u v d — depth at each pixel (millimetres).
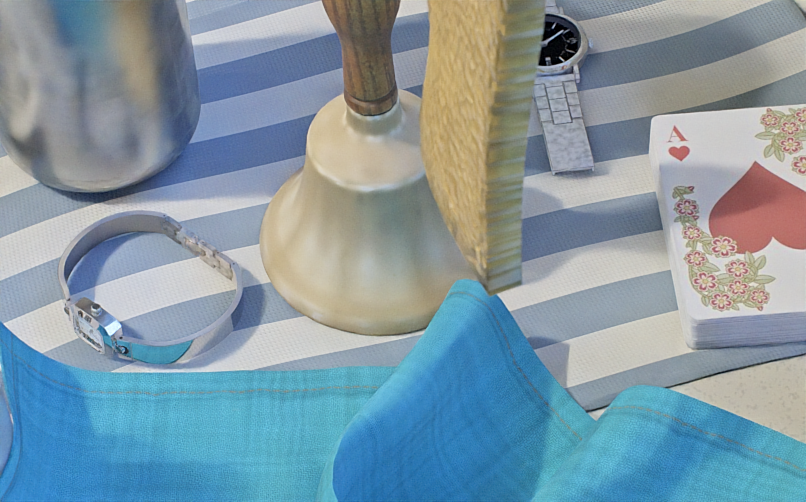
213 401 705
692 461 658
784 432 692
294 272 727
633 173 761
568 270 735
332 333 723
